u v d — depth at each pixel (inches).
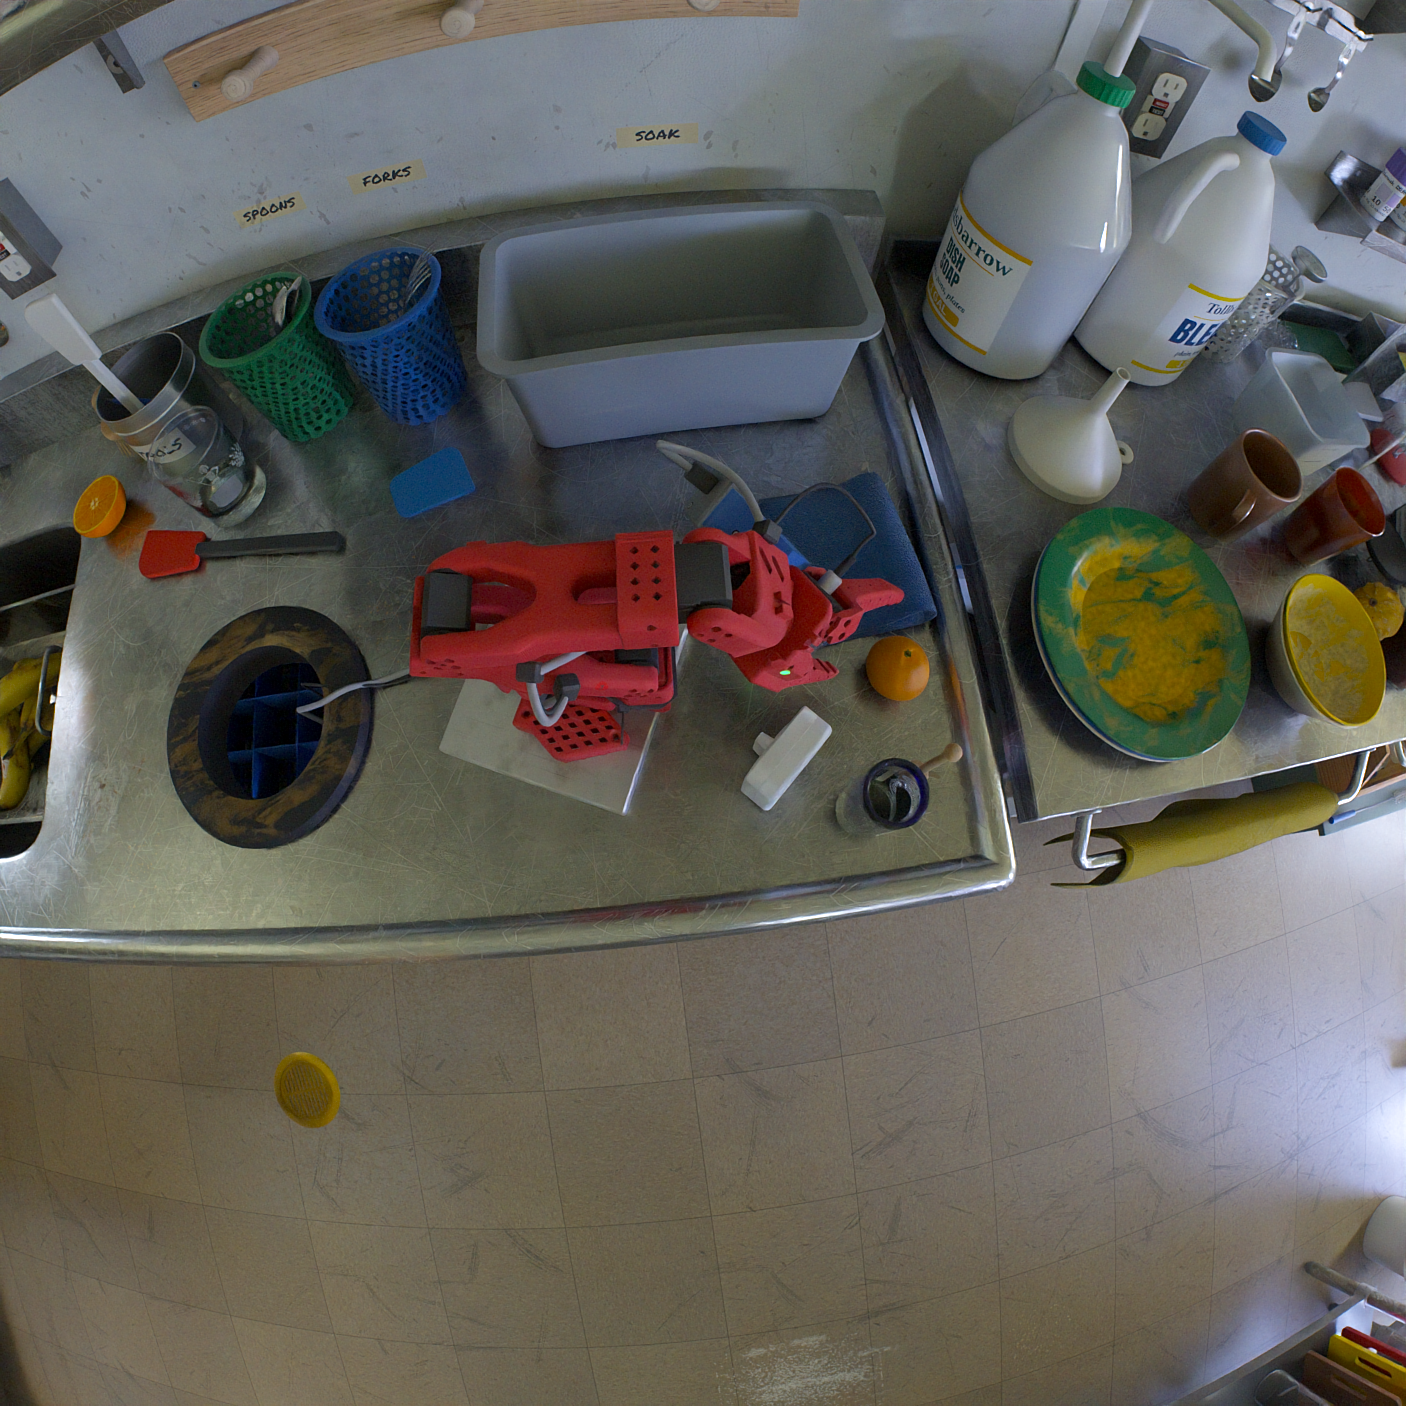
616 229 20.06
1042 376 23.92
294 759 45.12
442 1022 50.01
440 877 19.54
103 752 20.05
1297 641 20.98
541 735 19.31
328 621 20.98
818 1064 50.07
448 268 21.83
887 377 23.51
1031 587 21.51
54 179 13.36
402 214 20.65
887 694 20.19
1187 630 20.77
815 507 22.39
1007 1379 42.37
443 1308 43.61
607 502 22.70
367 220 20.47
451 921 18.82
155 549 21.66
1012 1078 49.81
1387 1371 26.23
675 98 18.01
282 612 20.91
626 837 20.01
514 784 20.30
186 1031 48.37
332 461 23.04
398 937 18.35
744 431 23.56
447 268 21.82
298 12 11.67
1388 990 51.02
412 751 20.45
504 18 13.82
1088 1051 50.32
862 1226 46.66
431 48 14.23
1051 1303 44.38
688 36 15.74
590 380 19.62
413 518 22.45
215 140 15.09
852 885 19.16
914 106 18.56
